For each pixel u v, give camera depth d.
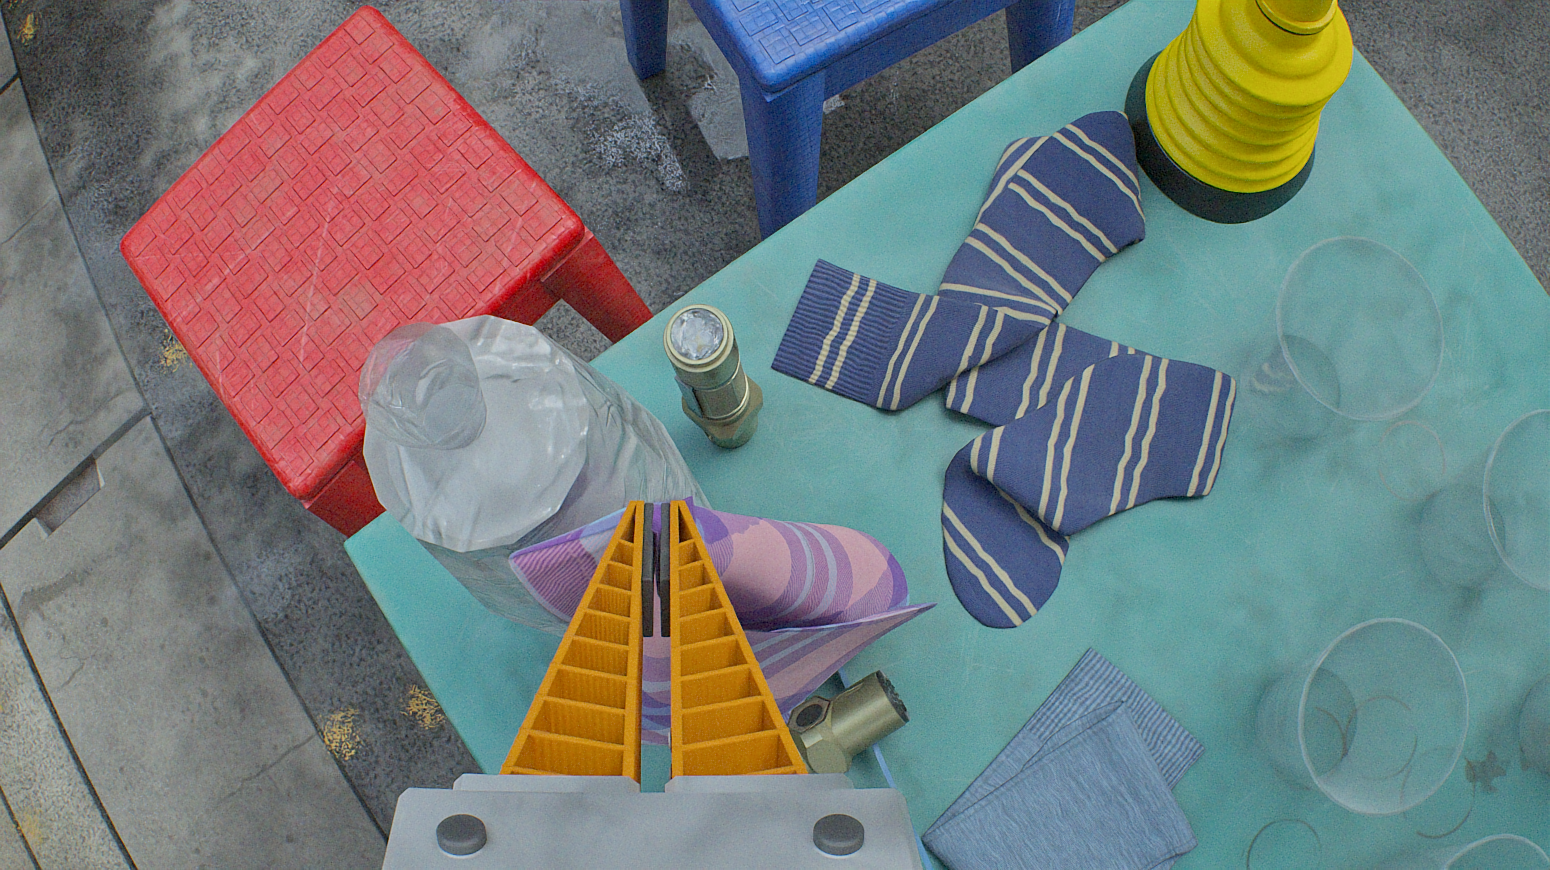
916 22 1.002
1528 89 1.401
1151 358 0.583
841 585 0.442
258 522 1.352
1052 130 0.613
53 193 1.457
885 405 0.581
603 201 1.410
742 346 0.597
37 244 1.443
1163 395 0.577
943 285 0.588
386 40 0.987
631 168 1.417
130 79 1.485
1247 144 0.557
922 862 0.546
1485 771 0.539
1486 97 1.400
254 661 1.320
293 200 0.962
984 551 0.570
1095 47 0.622
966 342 0.567
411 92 0.975
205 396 1.386
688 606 0.238
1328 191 0.602
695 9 1.059
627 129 1.427
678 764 0.186
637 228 1.401
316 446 0.918
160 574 1.344
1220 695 0.555
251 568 1.342
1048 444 0.573
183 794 1.291
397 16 1.476
